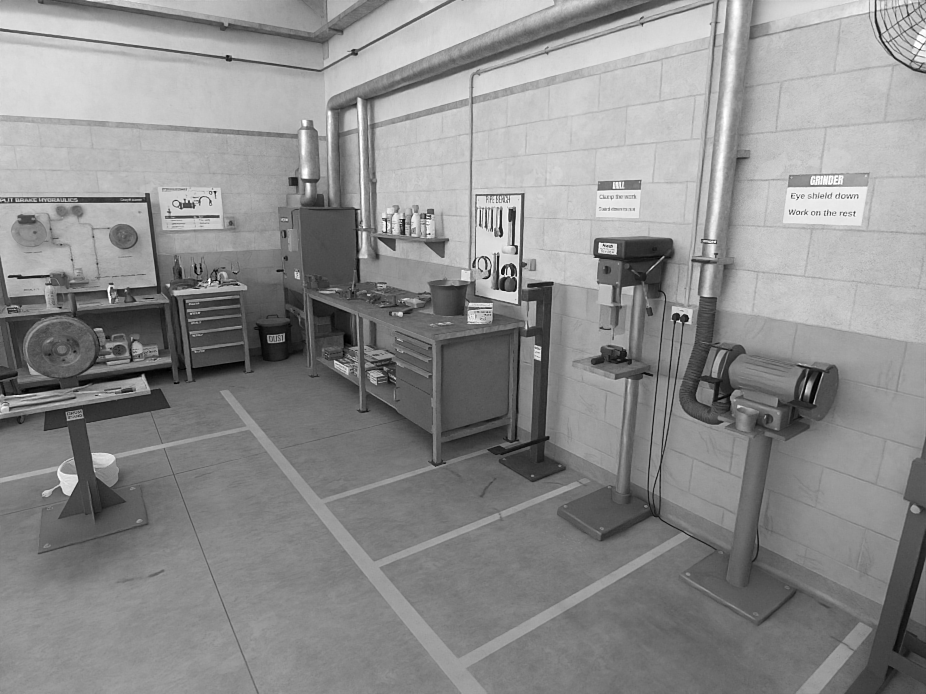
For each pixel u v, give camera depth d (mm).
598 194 3085
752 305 2451
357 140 5501
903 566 1777
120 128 4982
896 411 2041
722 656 2043
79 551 2637
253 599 2339
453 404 3638
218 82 5373
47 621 2177
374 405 4663
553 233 3423
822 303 2209
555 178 3344
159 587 2399
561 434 3615
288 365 5810
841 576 2281
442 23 4066
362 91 4902
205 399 4770
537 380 3440
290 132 5878
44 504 3050
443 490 3272
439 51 3901
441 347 3484
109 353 2864
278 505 3089
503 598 2363
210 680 1924
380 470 3515
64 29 4588
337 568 2553
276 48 5617
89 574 2472
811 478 2336
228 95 5451
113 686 1885
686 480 2865
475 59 3636
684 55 2546
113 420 4279
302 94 5867
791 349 2336
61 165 4782
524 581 2473
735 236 2472
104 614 2227
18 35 4419
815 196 2172
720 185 2342
